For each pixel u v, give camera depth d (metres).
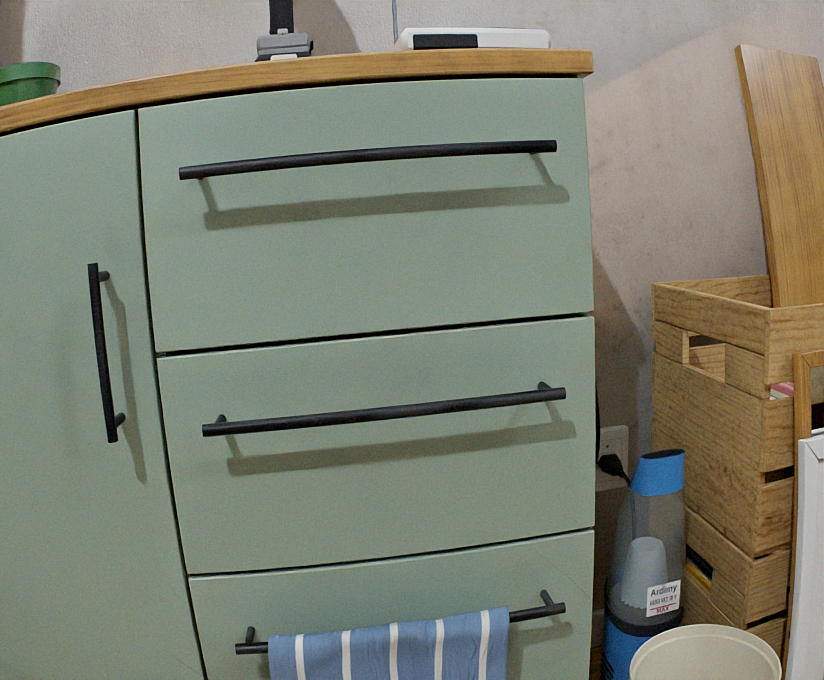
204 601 0.636
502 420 0.649
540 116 0.614
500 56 0.600
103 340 0.556
